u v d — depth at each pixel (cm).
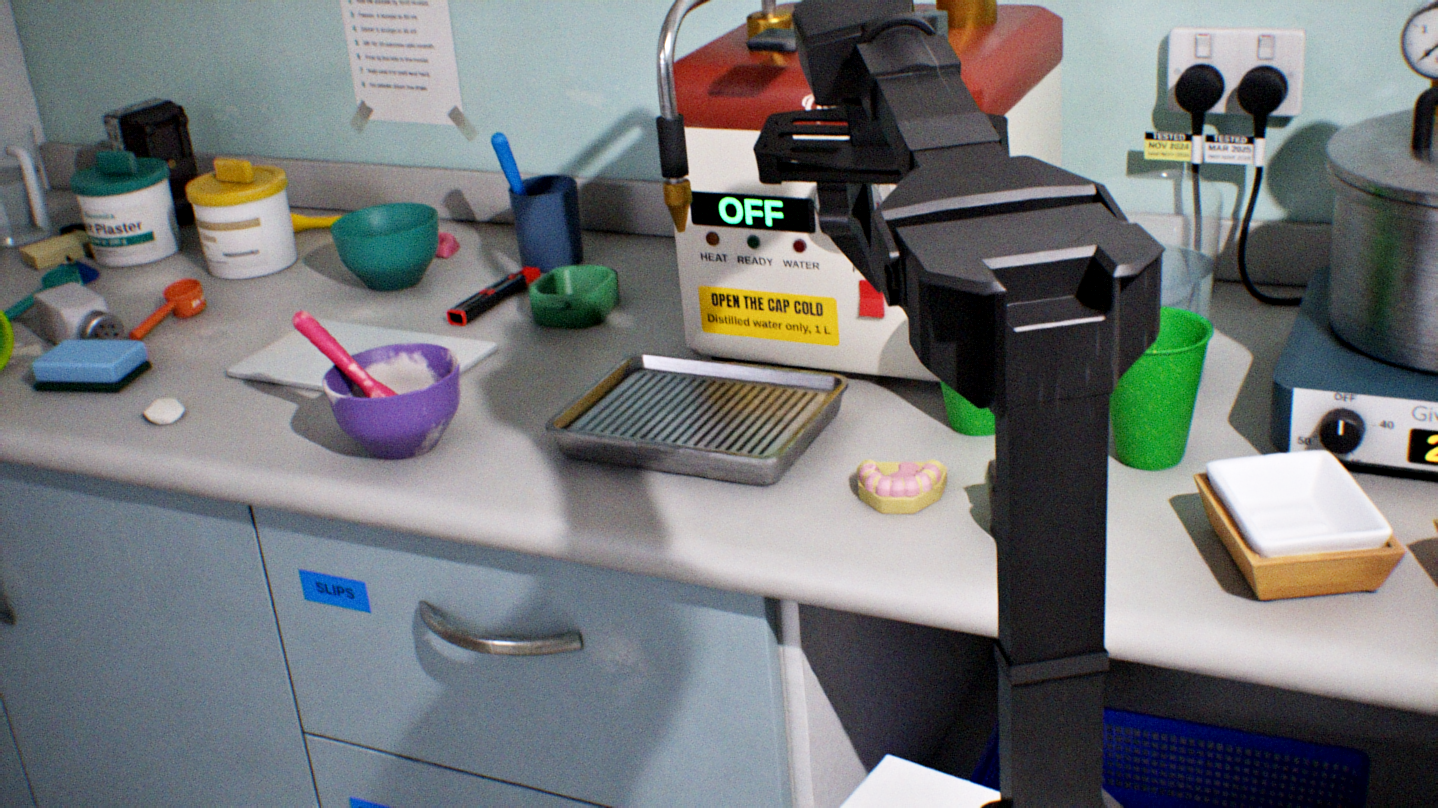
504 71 182.0
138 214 184.1
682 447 126.1
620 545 120.9
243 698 150.7
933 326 63.6
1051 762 70.9
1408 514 114.1
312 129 197.1
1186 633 104.0
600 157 181.2
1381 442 116.9
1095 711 70.1
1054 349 62.5
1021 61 134.7
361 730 145.3
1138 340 65.1
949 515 119.3
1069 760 71.0
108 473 142.3
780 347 142.3
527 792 139.3
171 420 145.6
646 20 171.8
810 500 123.1
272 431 142.4
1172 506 117.8
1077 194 70.2
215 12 196.1
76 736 164.9
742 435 129.0
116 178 184.5
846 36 83.6
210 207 175.7
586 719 132.6
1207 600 106.4
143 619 152.3
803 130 100.9
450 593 133.4
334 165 195.9
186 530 144.4
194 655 151.2
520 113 183.4
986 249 65.4
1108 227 65.3
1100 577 67.2
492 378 148.8
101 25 204.8
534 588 129.1
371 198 195.5
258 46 195.4
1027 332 62.0
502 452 134.8
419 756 143.4
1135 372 118.5
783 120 102.2
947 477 123.6
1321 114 146.7
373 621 138.8
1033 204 70.1
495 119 185.1
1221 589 107.5
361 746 146.7
